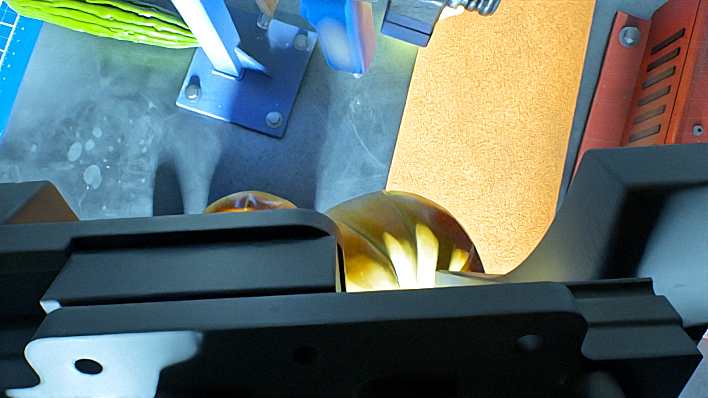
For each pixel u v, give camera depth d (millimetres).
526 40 456
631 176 56
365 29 284
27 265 50
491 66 452
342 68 329
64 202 66
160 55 443
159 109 438
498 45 455
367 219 162
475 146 443
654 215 56
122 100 437
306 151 440
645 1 470
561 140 447
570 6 462
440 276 158
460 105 447
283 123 435
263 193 408
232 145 437
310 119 443
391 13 221
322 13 260
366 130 444
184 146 435
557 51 456
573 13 461
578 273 67
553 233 74
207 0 316
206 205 430
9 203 59
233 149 437
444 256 172
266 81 439
